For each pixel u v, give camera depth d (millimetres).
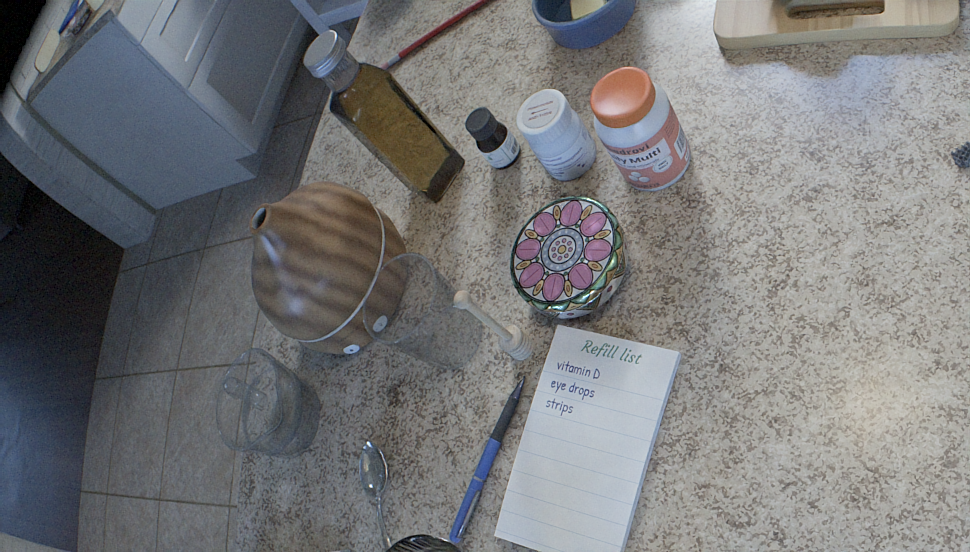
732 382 632
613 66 685
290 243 518
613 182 663
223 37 1309
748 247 651
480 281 650
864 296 643
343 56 469
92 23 803
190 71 1222
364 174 673
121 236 1607
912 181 659
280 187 1688
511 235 657
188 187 1645
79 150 1224
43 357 1639
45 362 1635
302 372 639
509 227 658
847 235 652
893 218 654
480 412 630
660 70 683
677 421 627
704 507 616
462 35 699
